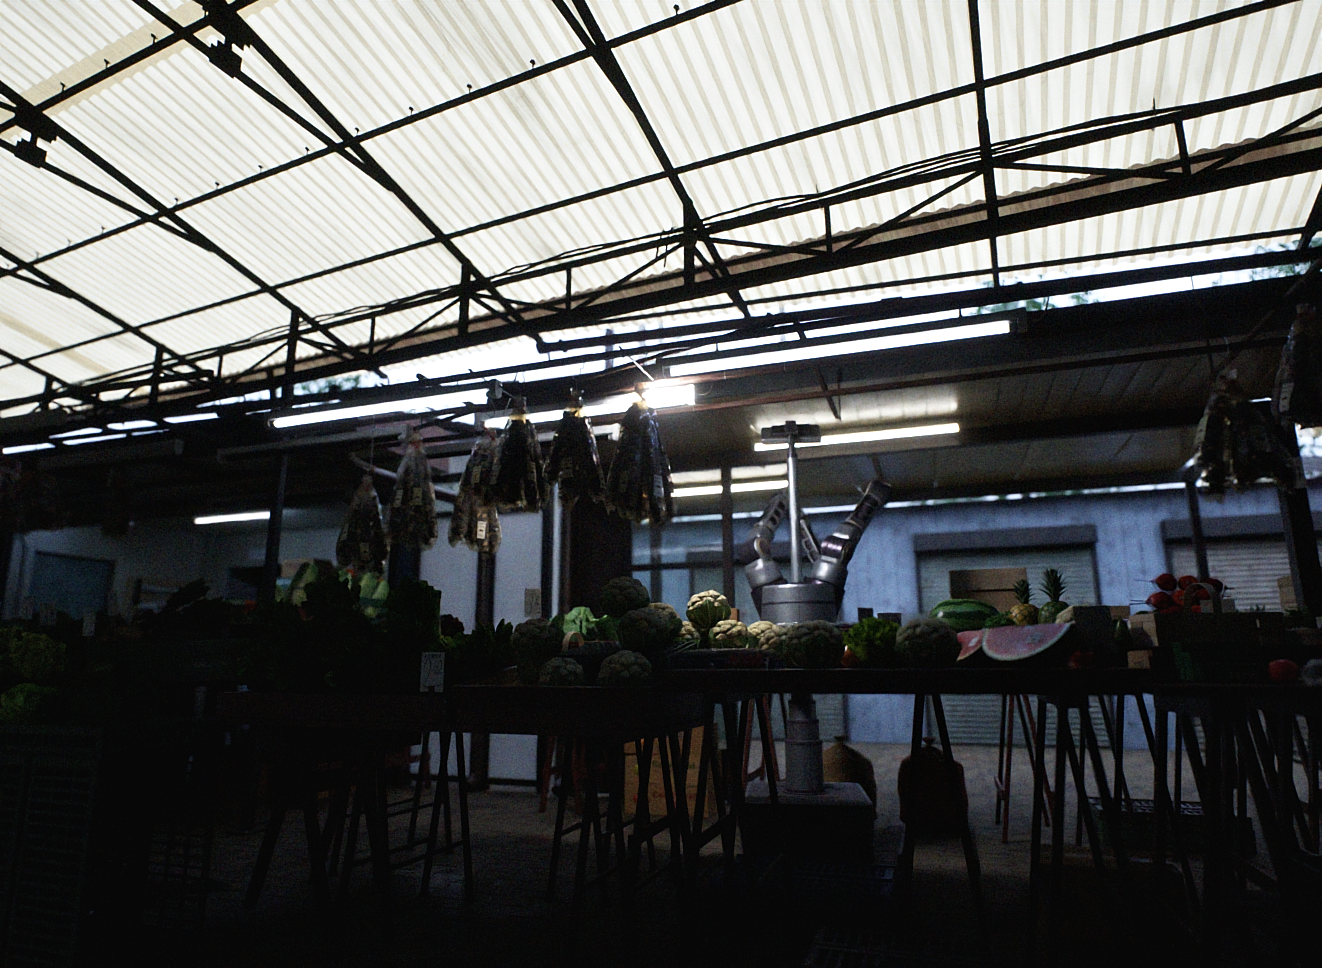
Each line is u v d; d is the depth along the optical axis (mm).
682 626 2901
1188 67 2804
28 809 2226
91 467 5846
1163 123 2774
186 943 2378
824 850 3182
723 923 2498
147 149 3614
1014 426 4642
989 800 4896
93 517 6372
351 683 2609
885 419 4605
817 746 3512
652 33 2843
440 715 2443
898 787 4145
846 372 3982
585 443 2920
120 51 3139
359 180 3682
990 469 5765
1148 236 3568
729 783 4816
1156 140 3102
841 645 2179
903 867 2464
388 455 5467
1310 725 2198
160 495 6729
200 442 5356
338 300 4581
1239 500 7727
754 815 3255
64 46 3148
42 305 4921
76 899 2096
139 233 4195
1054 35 2754
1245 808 2684
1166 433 4863
